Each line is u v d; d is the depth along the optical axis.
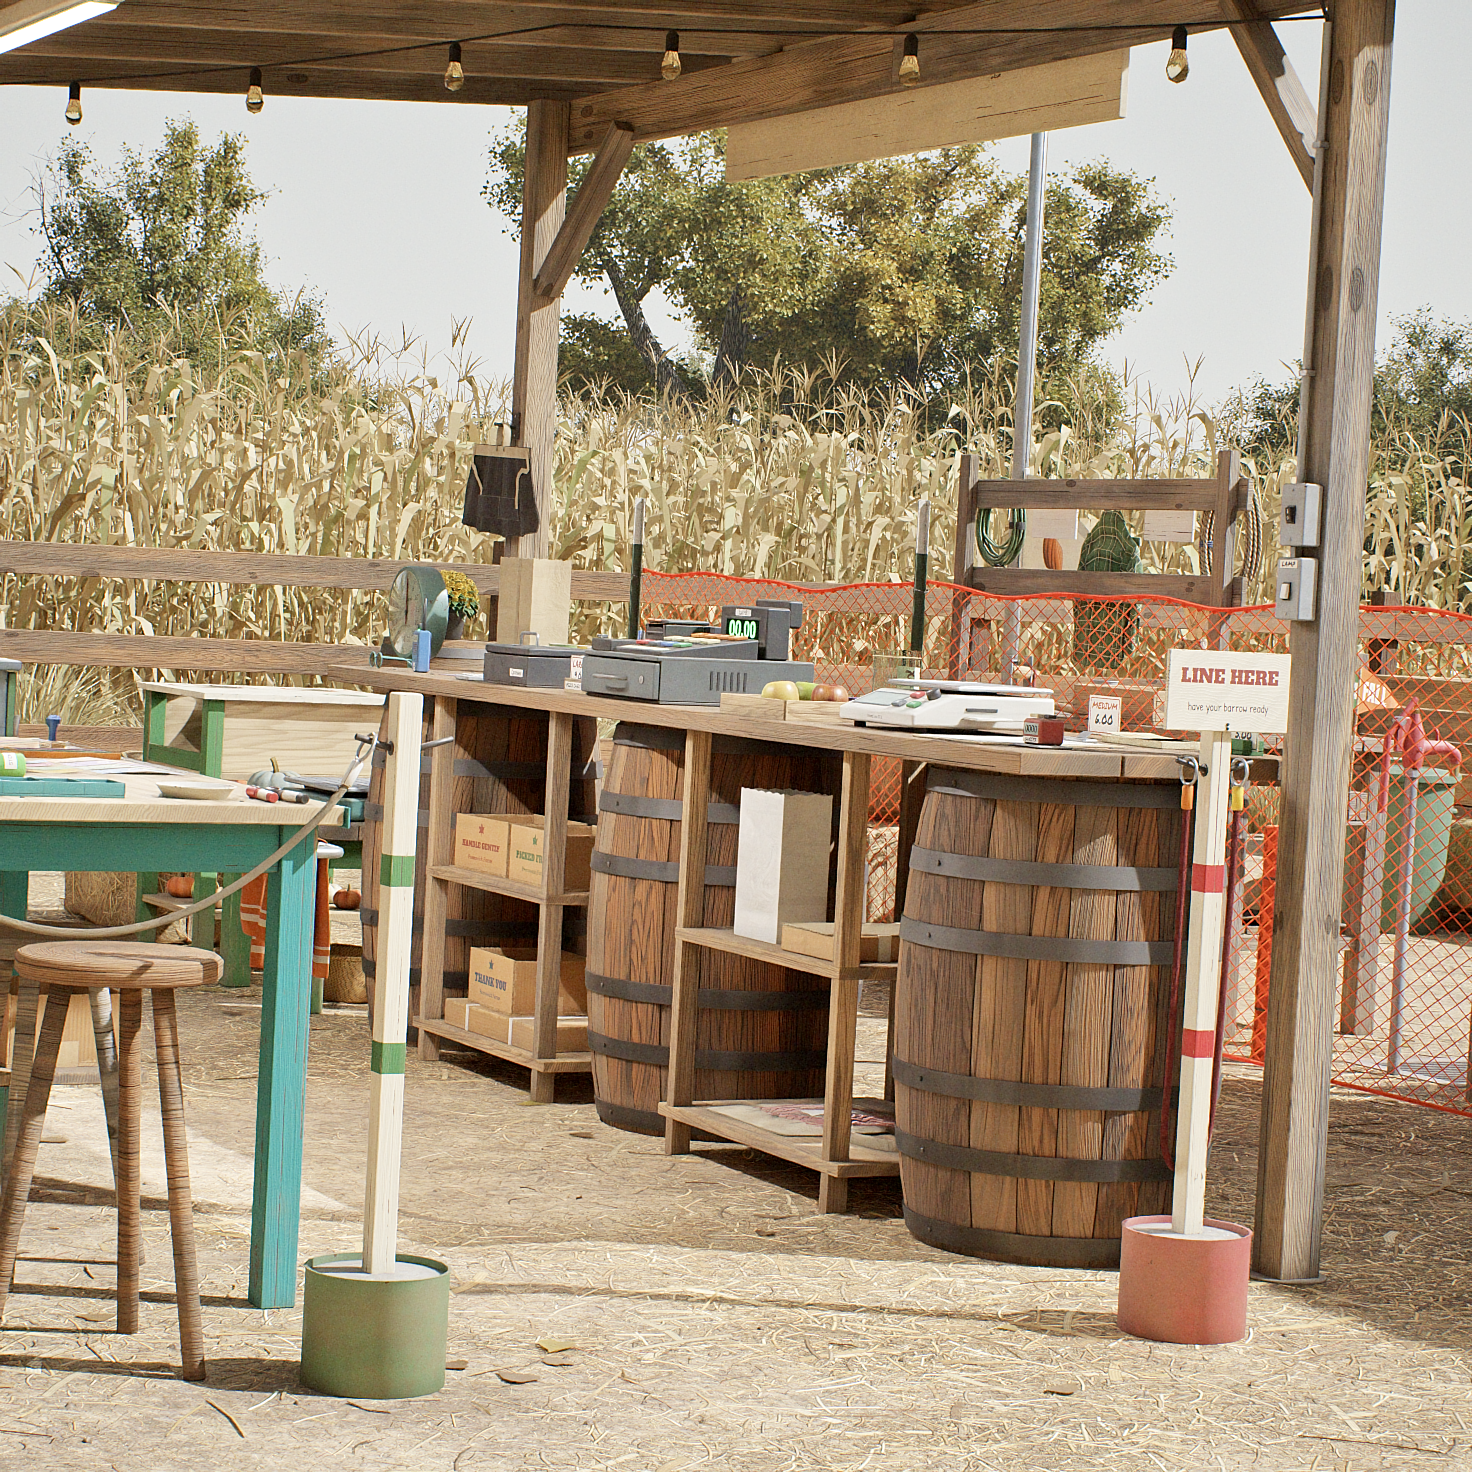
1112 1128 6.149
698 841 7.159
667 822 7.337
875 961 6.703
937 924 6.252
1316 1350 5.604
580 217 8.952
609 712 7.418
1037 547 12.377
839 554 21.742
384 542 22.819
